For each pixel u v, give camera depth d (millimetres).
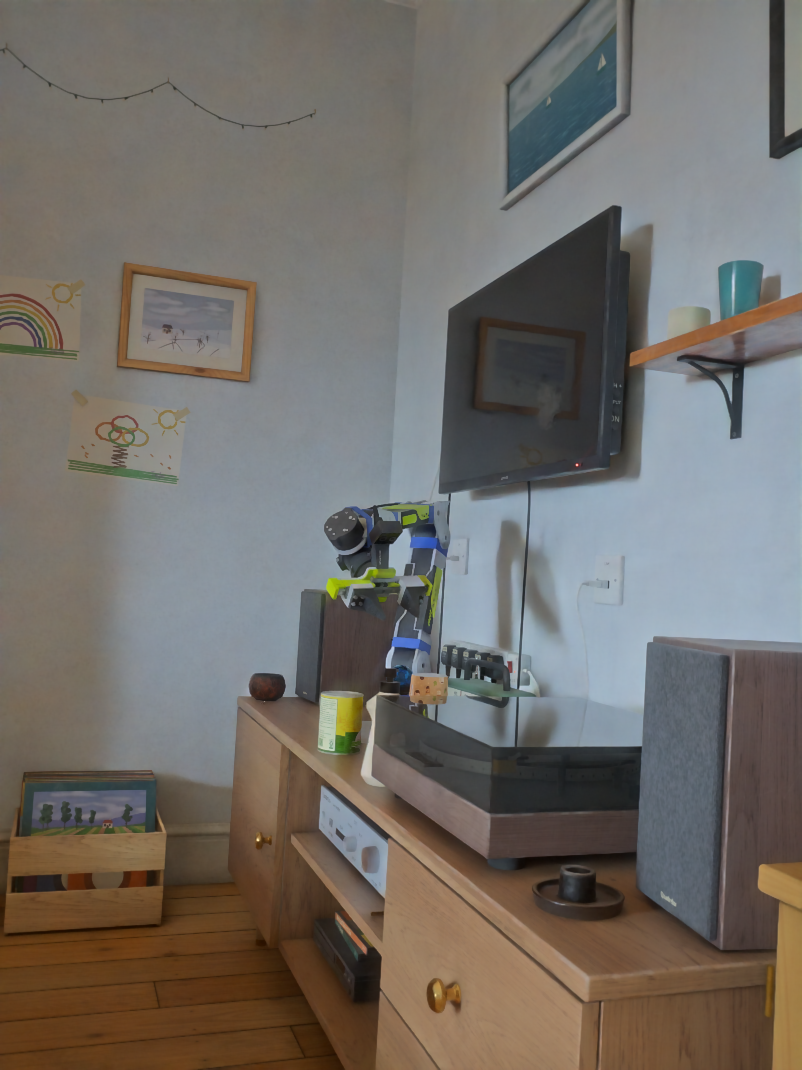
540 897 960
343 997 1670
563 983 850
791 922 782
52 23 2638
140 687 2681
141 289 2685
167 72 2735
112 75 2686
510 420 1932
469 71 2534
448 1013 1067
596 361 1628
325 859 1754
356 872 1689
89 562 2644
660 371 1617
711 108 1531
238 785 2320
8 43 2600
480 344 2101
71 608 2626
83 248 2653
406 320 2887
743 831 878
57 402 2624
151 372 2706
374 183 2929
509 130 2232
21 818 2409
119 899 2338
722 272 1341
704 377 1503
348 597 1626
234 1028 1873
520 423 1888
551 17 2095
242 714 2332
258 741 2133
